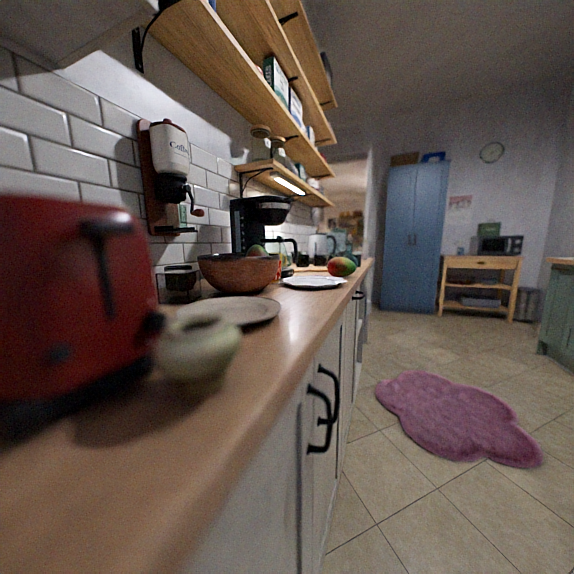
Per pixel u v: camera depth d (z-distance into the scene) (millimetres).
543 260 2994
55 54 485
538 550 774
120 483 139
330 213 9207
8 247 154
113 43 615
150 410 200
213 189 997
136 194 693
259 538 279
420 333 2629
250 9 932
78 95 552
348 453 1139
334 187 7908
